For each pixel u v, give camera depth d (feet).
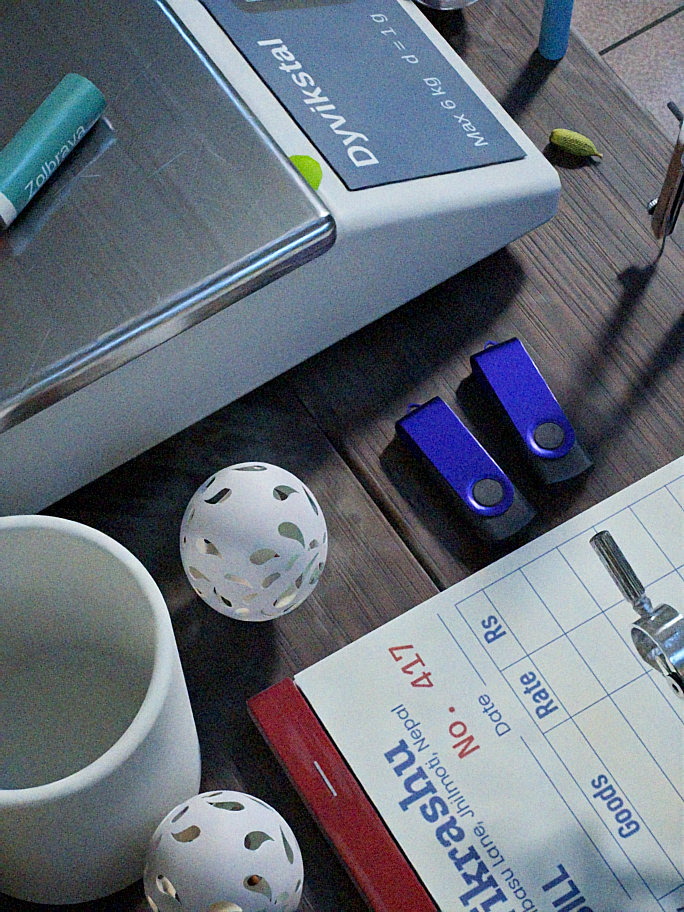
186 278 1.790
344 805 1.904
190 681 2.001
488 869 1.877
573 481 2.072
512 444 2.116
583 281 2.205
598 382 2.148
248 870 1.710
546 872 1.876
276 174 1.839
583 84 2.324
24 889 1.845
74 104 1.821
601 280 2.205
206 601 1.933
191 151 1.852
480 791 1.911
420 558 2.063
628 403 2.136
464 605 1.998
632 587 1.796
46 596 1.845
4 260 1.801
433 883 1.871
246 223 1.816
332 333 2.081
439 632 1.985
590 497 2.087
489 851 1.885
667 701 1.952
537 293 2.199
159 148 1.854
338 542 2.068
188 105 1.875
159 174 1.841
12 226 1.817
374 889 1.868
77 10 1.927
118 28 1.916
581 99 2.315
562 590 2.005
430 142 2.060
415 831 1.894
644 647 1.836
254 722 1.969
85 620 1.891
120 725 1.945
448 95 2.130
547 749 1.930
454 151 2.067
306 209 1.822
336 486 2.097
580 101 2.314
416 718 1.945
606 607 1.997
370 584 2.046
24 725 1.946
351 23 2.145
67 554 1.748
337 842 1.888
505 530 2.033
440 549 2.062
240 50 2.037
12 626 1.890
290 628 2.026
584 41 2.354
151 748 1.665
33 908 1.901
